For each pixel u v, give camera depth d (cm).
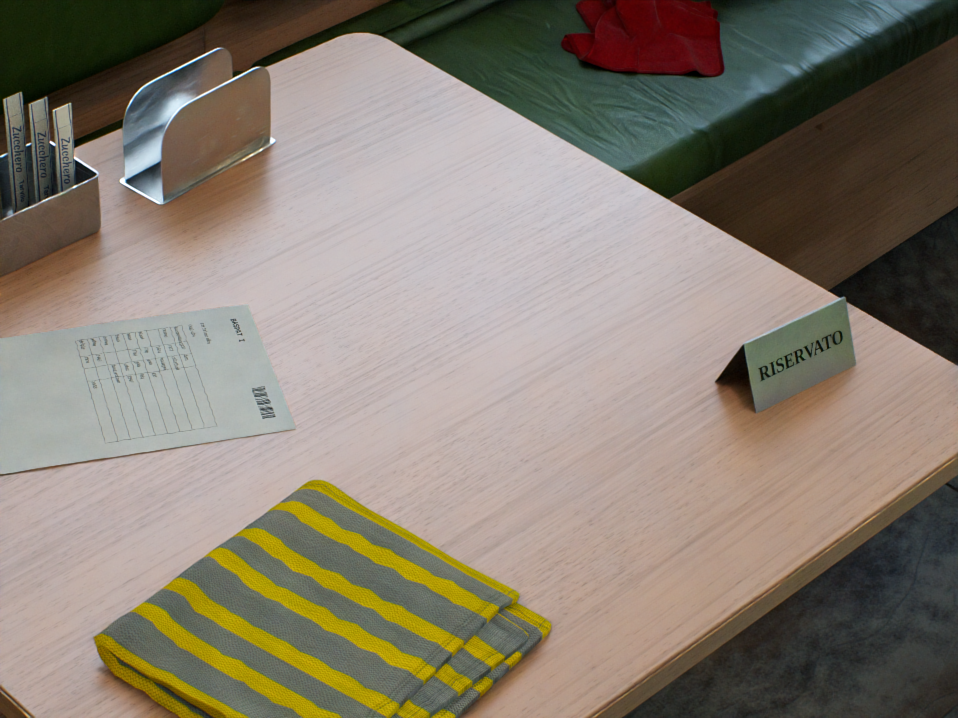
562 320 166.5
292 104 188.3
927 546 262.1
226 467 151.4
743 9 266.0
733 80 253.0
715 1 267.1
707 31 259.6
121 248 170.7
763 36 261.2
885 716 240.2
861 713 240.4
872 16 266.9
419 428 155.7
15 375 157.8
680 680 242.8
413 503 149.5
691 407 159.2
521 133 186.7
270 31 261.6
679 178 243.5
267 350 161.7
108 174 178.5
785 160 266.6
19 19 224.5
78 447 152.1
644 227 176.7
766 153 255.7
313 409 156.7
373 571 141.8
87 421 154.3
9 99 166.3
